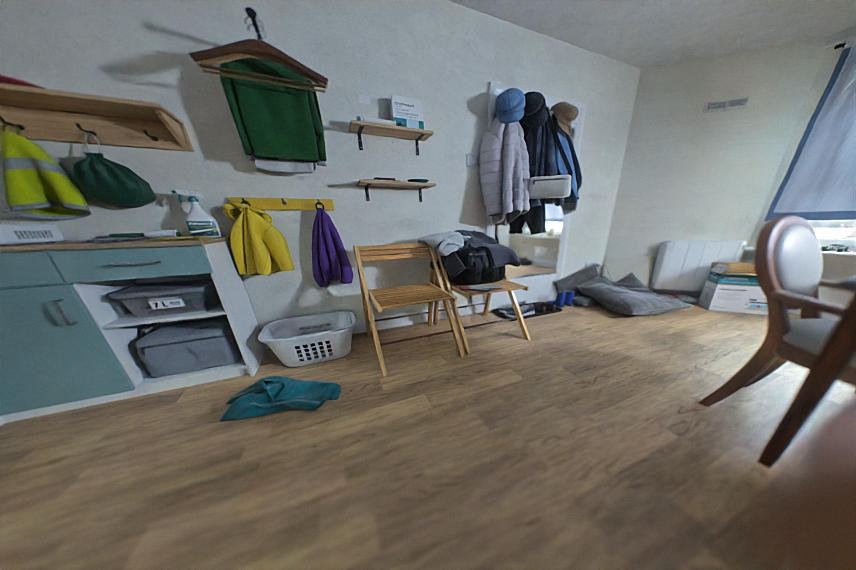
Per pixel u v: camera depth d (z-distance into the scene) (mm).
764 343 860
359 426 954
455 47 1460
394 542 605
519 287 1514
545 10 1448
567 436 897
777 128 1905
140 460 827
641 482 736
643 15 1493
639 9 1450
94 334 982
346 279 1545
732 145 2011
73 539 620
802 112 1836
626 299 2008
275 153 1178
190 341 1150
